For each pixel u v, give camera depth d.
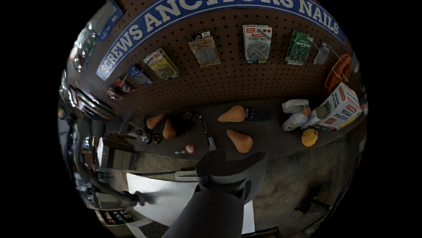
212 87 0.379
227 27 0.164
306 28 0.090
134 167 1.457
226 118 0.408
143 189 0.392
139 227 0.257
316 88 0.287
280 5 0.071
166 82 0.345
